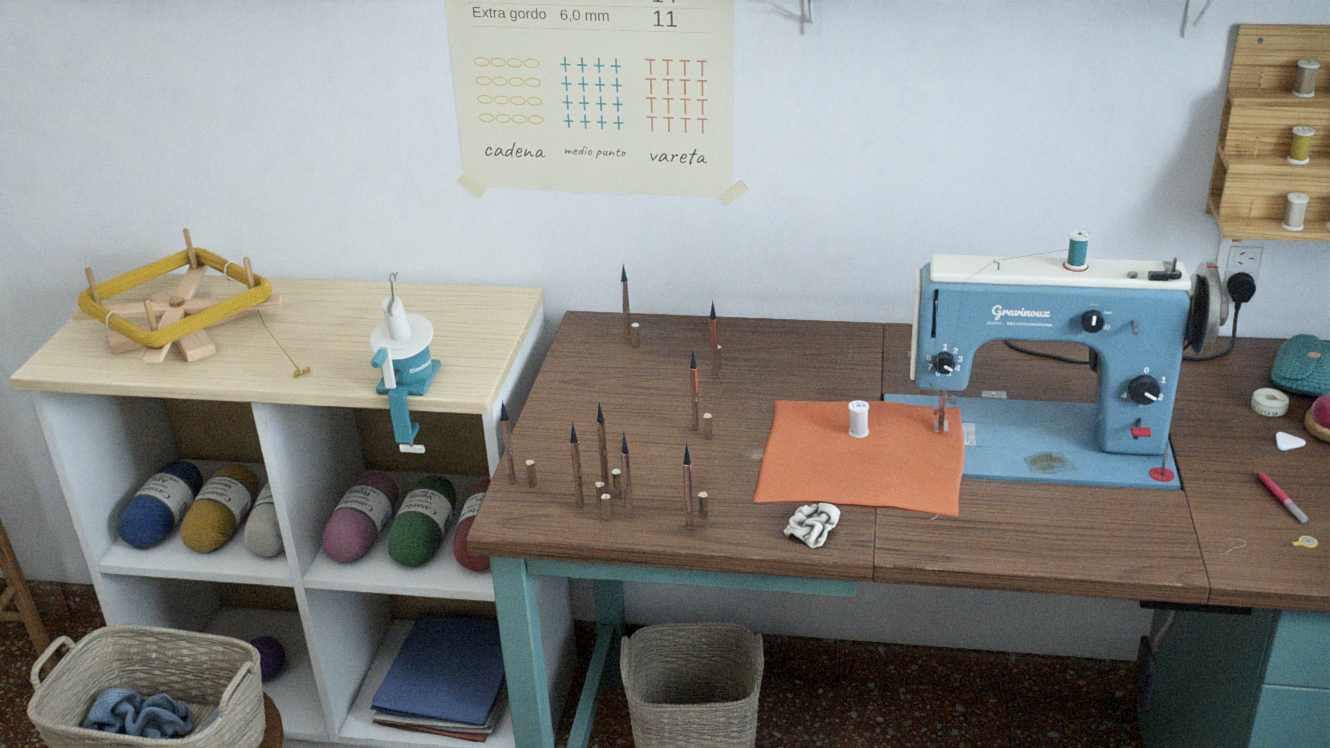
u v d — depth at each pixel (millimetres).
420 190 2191
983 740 2435
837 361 2074
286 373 2033
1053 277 1723
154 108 2187
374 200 2213
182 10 2093
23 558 2755
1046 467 1818
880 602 2480
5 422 2576
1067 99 1957
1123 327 1734
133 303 2145
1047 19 1904
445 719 2363
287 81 2128
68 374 2057
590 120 2083
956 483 1798
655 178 2116
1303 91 1858
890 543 1705
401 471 2464
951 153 2025
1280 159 1886
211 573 2245
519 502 1808
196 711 2167
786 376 2044
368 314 2176
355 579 2214
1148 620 2410
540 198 2165
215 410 2457
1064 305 1731
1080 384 1993
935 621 2484
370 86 2111
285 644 2605
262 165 2211
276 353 2084
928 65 1963
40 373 2062
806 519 1737
